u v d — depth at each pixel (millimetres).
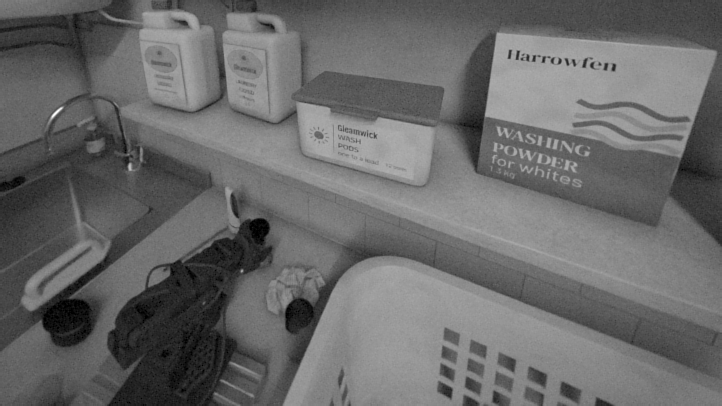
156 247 748
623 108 317
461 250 602
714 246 302
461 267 611
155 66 598
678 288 264
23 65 1011
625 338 500
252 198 877
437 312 452
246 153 474
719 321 245
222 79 790
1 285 900
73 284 647
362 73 620
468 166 430
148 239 771
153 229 801
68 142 1150
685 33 388
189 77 576
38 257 987
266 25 573
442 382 497
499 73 371
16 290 885
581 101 334
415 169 380
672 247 302
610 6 416
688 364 467
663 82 296
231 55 560
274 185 819
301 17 658
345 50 626
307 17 651
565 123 347
